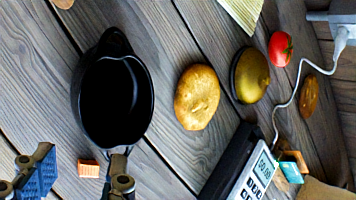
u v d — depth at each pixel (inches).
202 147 17.76
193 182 17.29
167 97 16.34
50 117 12.38
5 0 11.28
